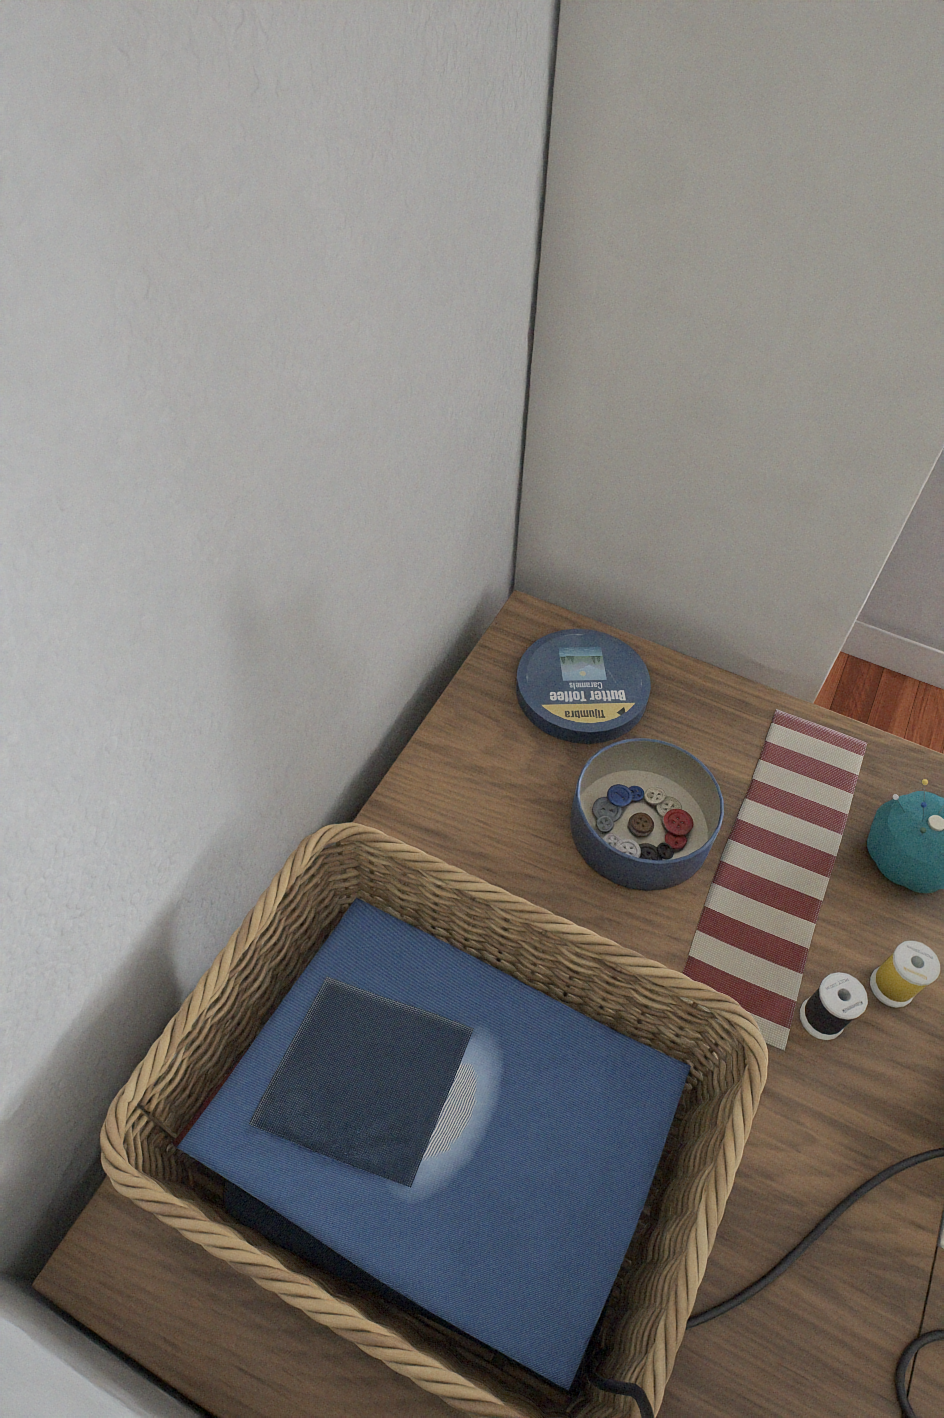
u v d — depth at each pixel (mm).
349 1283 489
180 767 476
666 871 619
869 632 1719
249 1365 469
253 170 353
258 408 418
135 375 340
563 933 509
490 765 704
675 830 662
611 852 617
